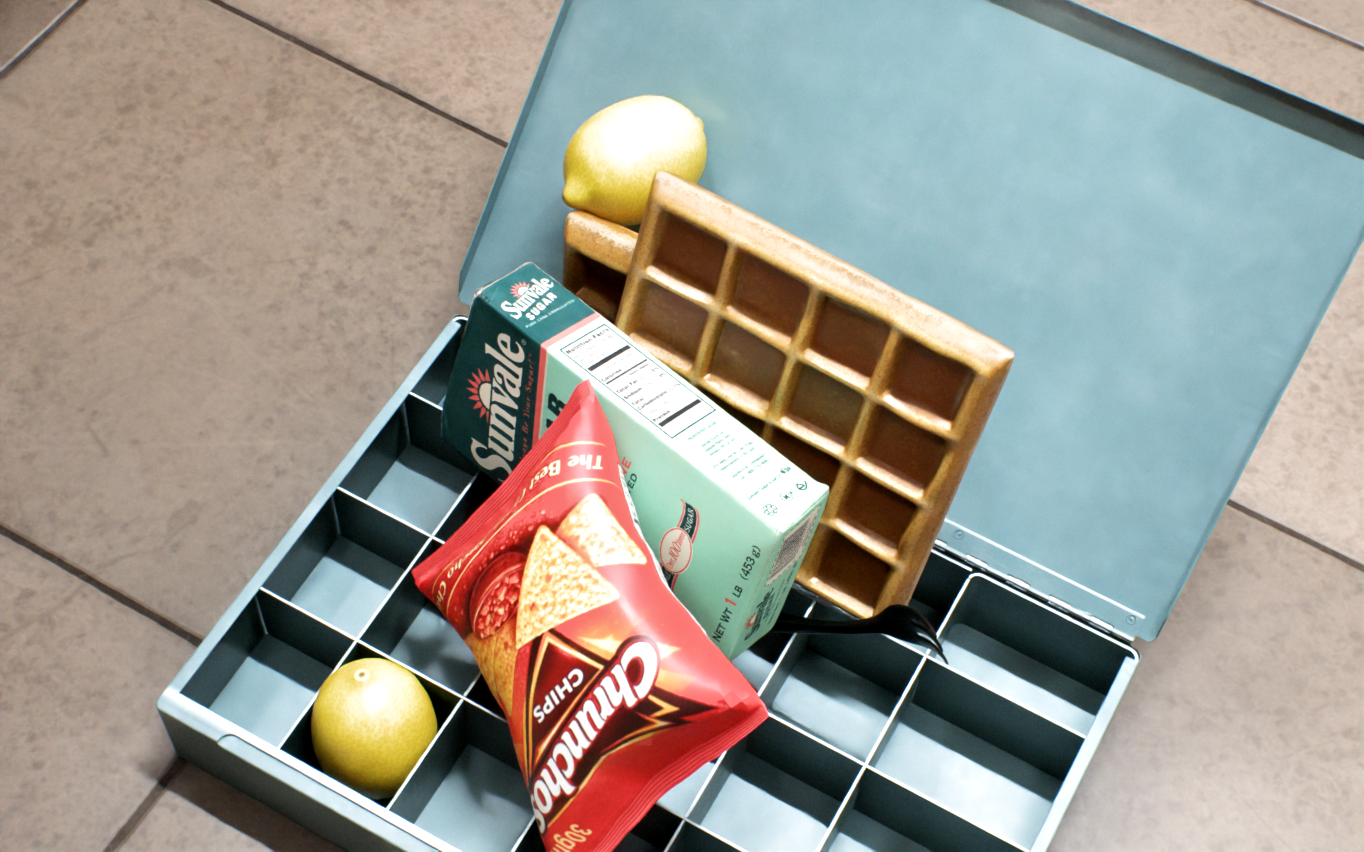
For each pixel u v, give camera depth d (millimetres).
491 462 932
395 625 950
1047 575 928
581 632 823
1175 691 980
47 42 1154
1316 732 973
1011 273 912
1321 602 1011
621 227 911
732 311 866
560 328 888
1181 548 908
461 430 935
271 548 992
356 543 990
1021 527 929
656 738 811
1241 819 947
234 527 997
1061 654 958
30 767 926
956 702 937
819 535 902
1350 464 1055
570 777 830
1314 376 1083
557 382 881
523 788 931
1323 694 984
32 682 948
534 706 837
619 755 819
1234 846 940
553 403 887
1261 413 888
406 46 1169
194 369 1044
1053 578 927
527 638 839
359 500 947
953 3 902
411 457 1017
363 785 886
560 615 830
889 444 866
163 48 1157
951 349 819
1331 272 870
